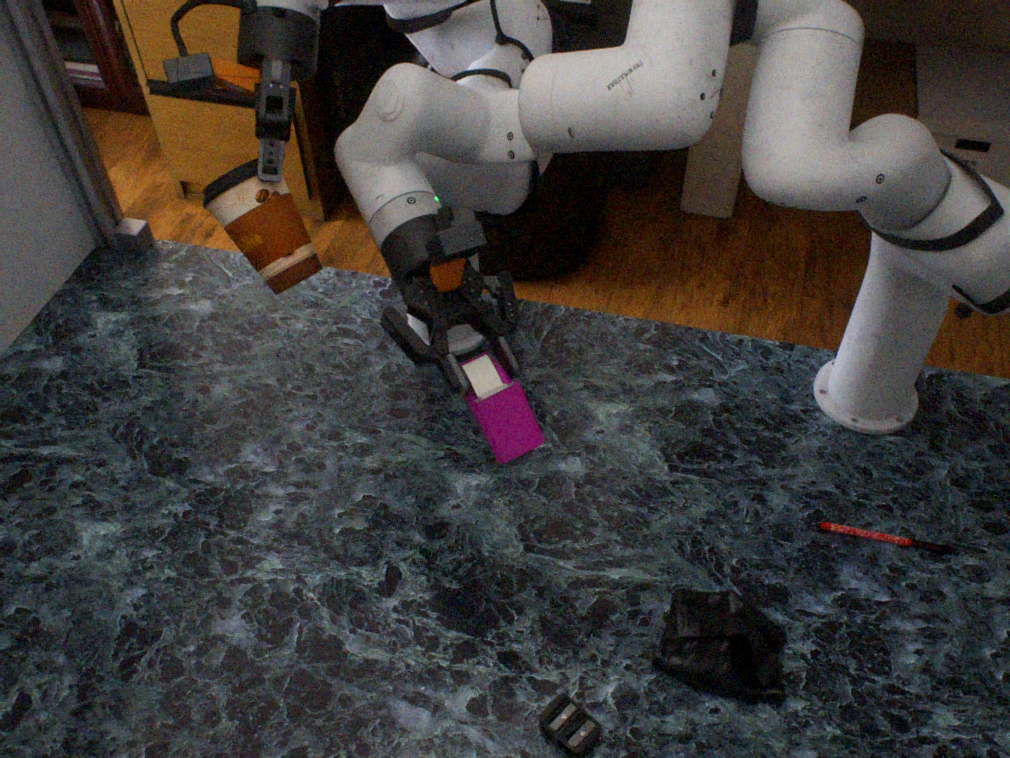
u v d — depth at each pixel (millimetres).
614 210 2784
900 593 1001
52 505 1099
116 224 1410
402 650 967
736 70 2414
